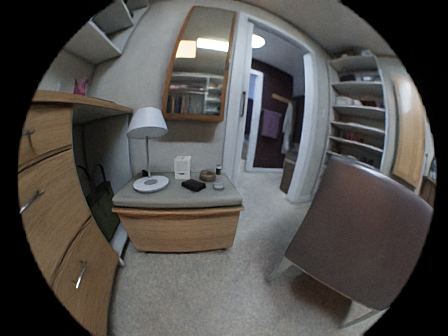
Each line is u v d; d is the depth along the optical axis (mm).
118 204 367
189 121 727
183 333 159
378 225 109
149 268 459
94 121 445
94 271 151
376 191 128
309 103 956
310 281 417
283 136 2337
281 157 2522
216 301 364
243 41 528
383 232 89
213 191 541
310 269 274
